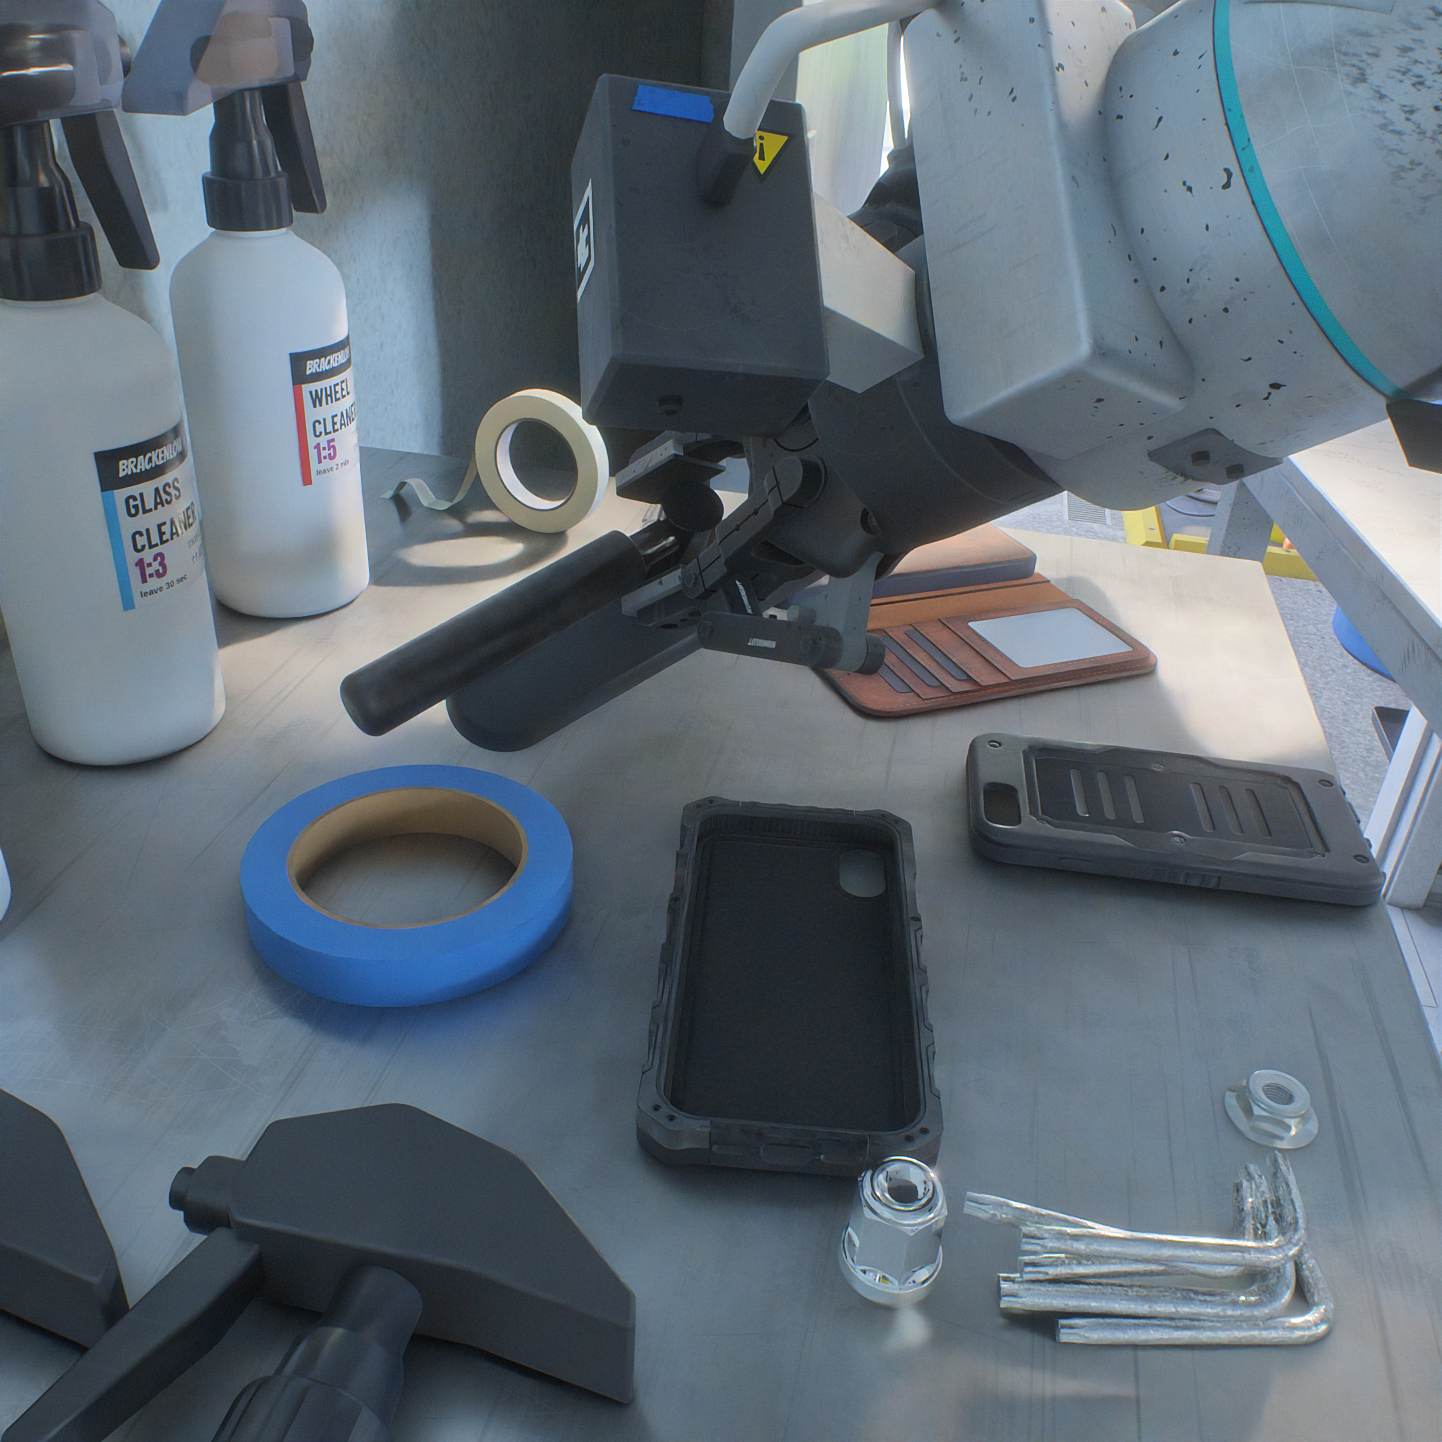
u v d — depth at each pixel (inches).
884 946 16.08
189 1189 11.52
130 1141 12.99
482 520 27.54
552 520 26.85
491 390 42.19
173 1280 10.69
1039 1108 14.03
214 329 20.42
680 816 18.47
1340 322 9.25
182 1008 14.66
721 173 10.03
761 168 10.62
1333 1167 13.48
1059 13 9.87
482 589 24.60
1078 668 22.52
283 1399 9.42
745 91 9.27
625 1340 10.39
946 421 12.12
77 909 16.03
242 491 21.79
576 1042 14.55
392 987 14.72
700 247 10.29
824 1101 13.80
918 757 20.17
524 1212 11.24
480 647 15.73
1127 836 17.83
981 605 24.92
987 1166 13.31
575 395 51.09
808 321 10.44
